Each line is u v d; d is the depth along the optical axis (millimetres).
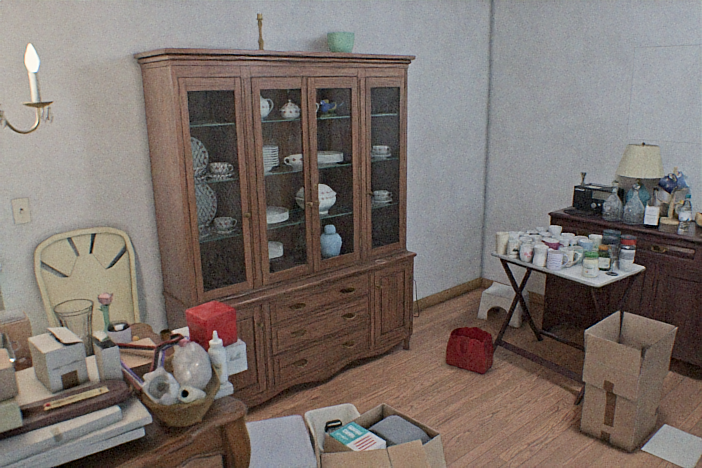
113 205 2750
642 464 2549
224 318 1912
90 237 2677
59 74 2477
